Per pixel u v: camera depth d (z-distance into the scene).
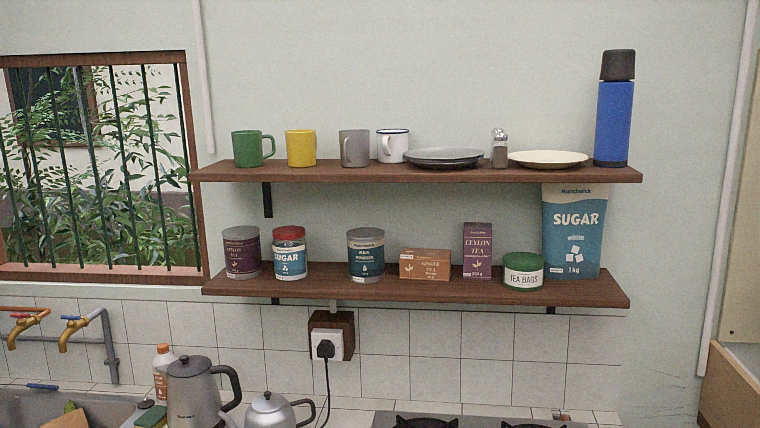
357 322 1.642
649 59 1.360
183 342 1.742
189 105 1.568
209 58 1.506
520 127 1.443
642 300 1.519
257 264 1.496
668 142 1.404
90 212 4.906
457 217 1.528
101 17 1.516
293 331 1.679
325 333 1.538
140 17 1.502
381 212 1.554
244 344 1.714
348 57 1.455
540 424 1.444
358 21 1.429
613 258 1.499
